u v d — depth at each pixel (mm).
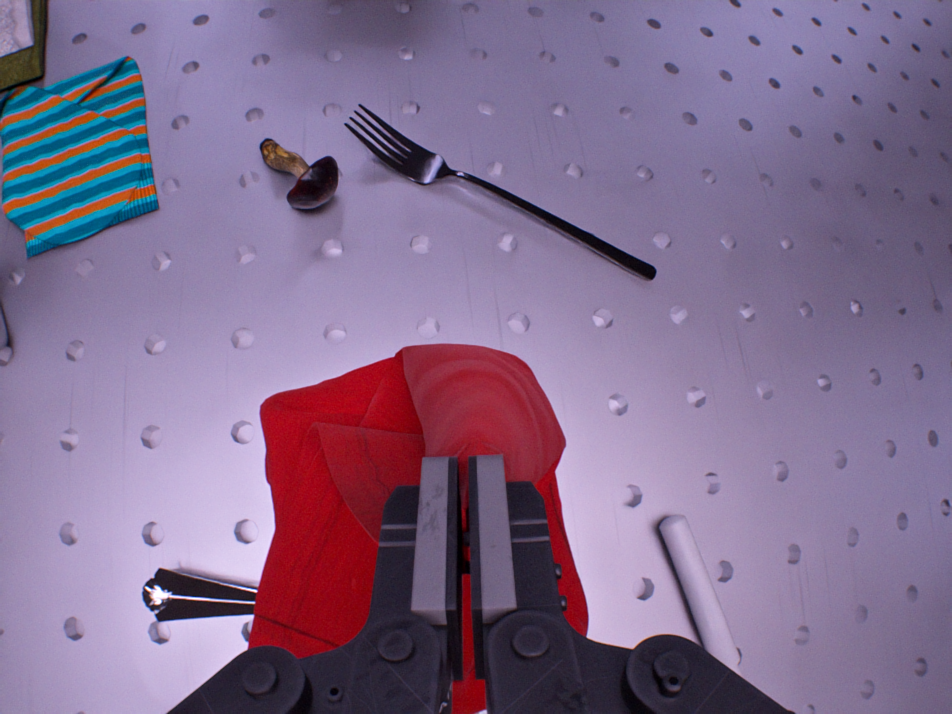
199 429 284
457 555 92
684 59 408
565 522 294
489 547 89
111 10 360
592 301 333
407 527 99
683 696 63
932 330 368
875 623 296
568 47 393
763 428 324
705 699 63
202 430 284
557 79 382
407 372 261
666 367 327
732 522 305
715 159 380
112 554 258
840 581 302
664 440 314
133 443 277
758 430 323
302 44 365
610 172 363
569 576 266
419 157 344
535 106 371
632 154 370
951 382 357
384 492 210
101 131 322
